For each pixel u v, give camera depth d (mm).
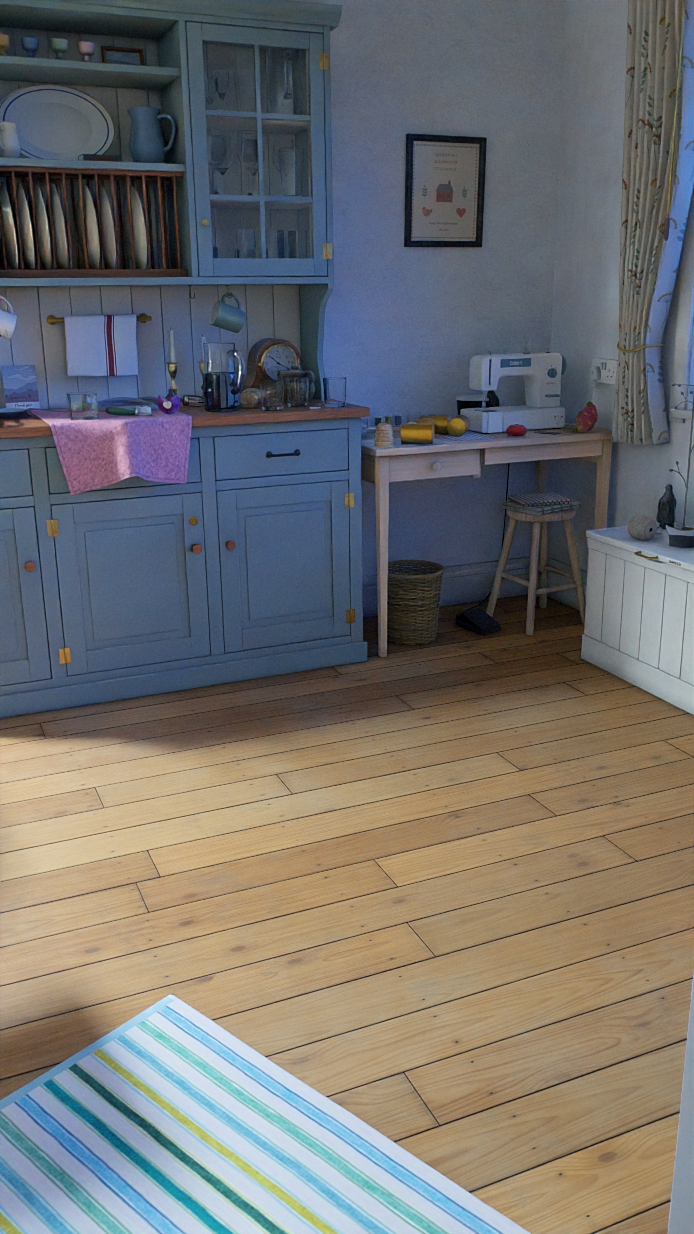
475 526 4293
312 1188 1497
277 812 2600
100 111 3273
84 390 3500
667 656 3245
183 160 3208
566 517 3878
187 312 3567
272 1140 1583
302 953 2039
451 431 3711
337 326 3832
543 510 3845
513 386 4191
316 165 3343
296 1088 1687
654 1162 1538
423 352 3996
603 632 3534
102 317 3398
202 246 3269
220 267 3308
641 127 3365
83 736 3068
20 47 3162
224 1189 1497
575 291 4018
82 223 3162
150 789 2730
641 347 3505
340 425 3407
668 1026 1823
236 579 3404
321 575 3526
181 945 2069
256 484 3346
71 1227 1439
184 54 3102
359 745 2981
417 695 3349
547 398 3908
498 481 4280
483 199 3900
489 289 4037
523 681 3459
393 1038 1803
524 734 3041
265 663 3513
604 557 3476
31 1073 1732
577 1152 1558
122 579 3256
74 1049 1786
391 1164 1536
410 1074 1718
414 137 3724
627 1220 1443
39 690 3232
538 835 2473
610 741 2987
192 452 3235
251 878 2305
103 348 3431
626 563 3373
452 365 4059
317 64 3262
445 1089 1685
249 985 1946
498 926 2118
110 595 3254
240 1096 1671
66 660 3244
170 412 3199
